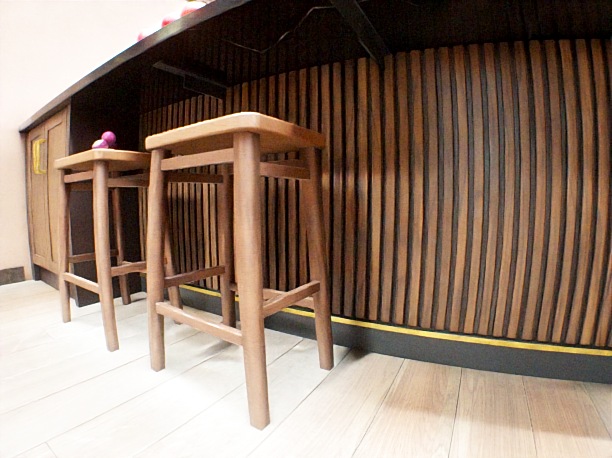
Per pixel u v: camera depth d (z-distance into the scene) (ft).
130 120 4.060
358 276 2.761
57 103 3.214
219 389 2.127
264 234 3.207
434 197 2.395
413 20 1.896
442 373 2.303
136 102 3.578
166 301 4.037
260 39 2.238
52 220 3.807
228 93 3.296
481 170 2.202
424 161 2.431
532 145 2.042
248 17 1.903
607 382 1.783
